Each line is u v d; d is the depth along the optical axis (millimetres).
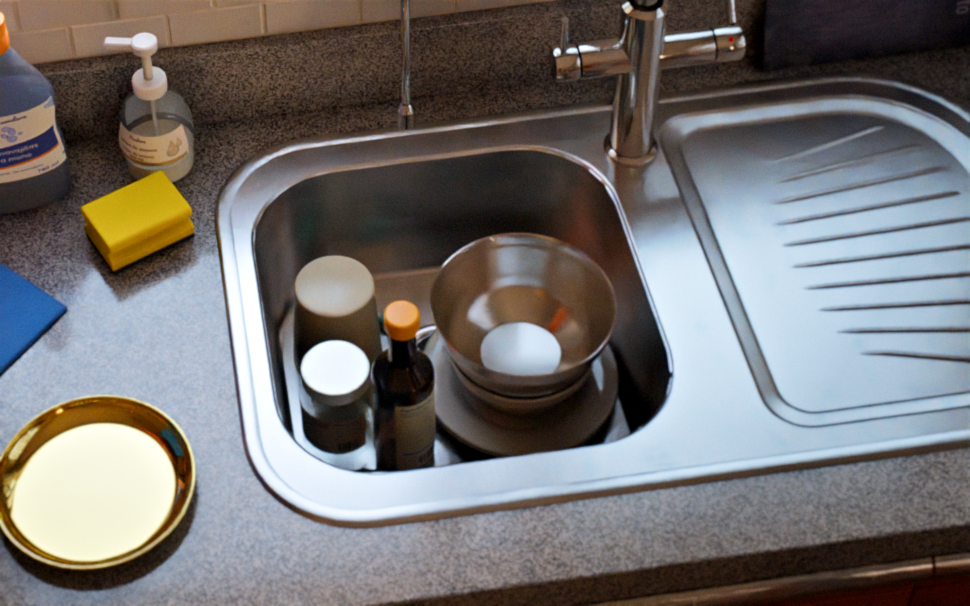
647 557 1532
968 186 1825
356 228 1941
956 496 1558
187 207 1803
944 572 1584
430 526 1566
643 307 1759
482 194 1931
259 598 1524
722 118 1913
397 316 1658
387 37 1899
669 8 1919
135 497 1605
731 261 1771
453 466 1607
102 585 1543
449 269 1824
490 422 1817
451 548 1549
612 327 1742
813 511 1555
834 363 1674
